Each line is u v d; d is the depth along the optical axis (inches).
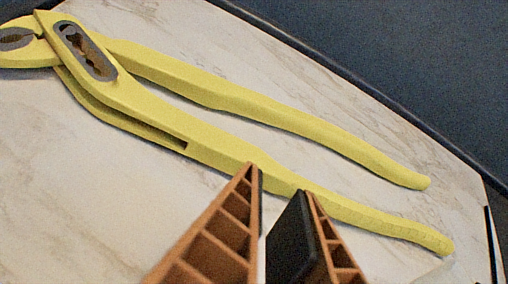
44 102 5.12
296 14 10.68
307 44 9.23
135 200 4.85
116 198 4.74
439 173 8.94
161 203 4.99
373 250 6.15
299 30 11.05
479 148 11.95
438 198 8.18
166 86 6.12
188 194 5.27
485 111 10.81
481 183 9.98
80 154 4.89
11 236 3.82
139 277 4.24
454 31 9.34
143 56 5.92
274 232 3.85
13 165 4.34
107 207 4.61
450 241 6.61
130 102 5.01
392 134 8.93
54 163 4.63
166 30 7.47
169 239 4.72
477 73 9.98
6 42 4.97
